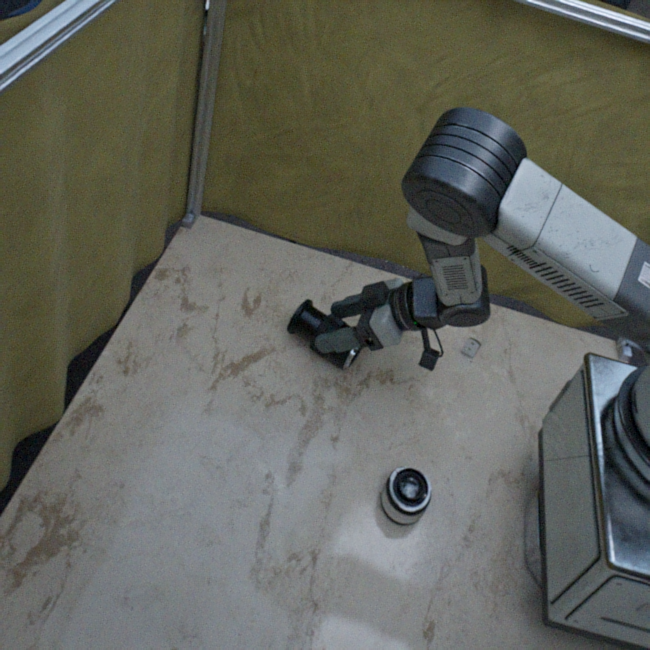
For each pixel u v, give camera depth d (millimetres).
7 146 569
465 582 820
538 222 619
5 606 684
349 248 1207
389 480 859
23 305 690
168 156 986
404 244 1193
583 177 1044
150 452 845
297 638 729
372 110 1028
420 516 850
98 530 761
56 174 664
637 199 1042
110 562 740
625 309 628
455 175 598
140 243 1026
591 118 980
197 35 963
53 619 686
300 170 1115
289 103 1053
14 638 666
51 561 726
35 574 713
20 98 555
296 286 1119
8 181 590
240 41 995
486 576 832
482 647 768
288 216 1173
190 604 728
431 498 893
